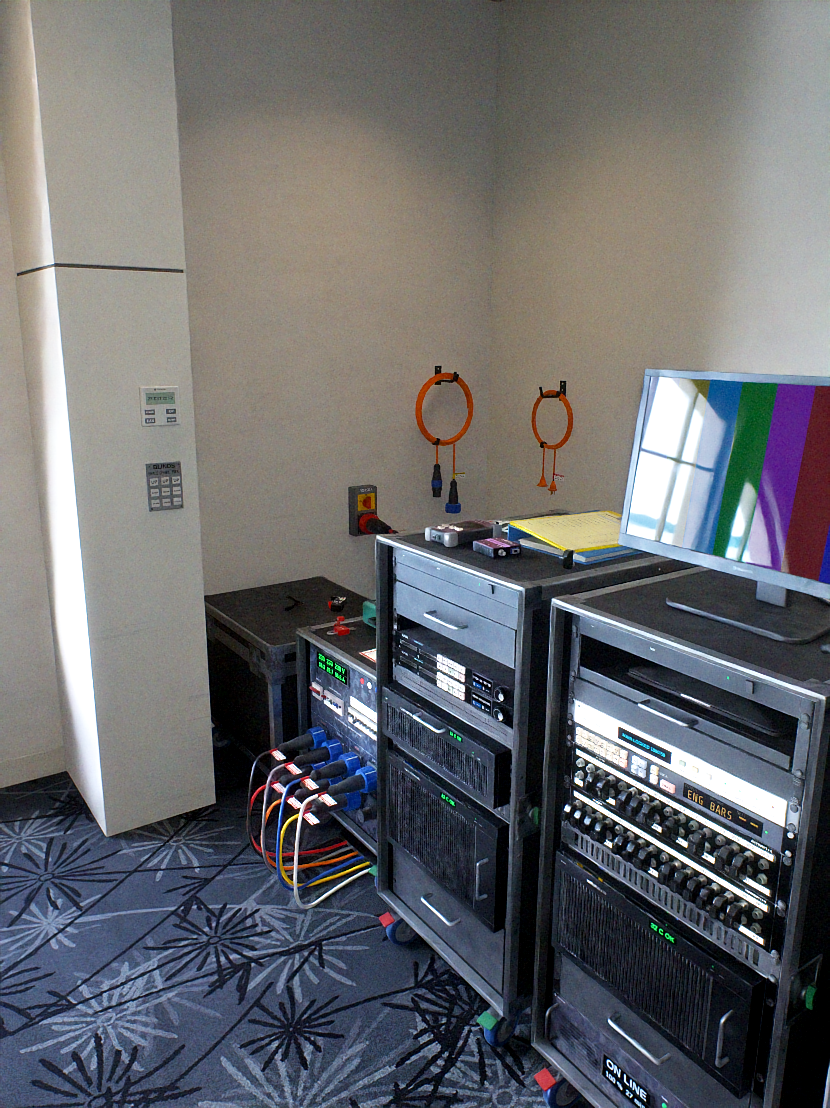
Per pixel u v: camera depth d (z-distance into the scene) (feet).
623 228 10.751
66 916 8.011
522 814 5.905
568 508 12.222
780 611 4.935
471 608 6.123
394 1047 6.568
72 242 7.883
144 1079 6.268
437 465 12.681
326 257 11.305
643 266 10.576
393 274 11.934
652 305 10.543
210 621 10.560
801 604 5.068
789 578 4.611
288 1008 6.939
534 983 5.917
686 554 5.150
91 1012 6.882
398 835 7.211
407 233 11.929
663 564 6.235
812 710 4.020
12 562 9.846
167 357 8.594
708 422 5.027
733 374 4.884
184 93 9.876
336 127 11.016
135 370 8.441
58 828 9.432
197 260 10.349
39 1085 6.211
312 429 11.705
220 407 10.892
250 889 8.423
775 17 8.791
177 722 9.474
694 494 5.108
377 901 8.259
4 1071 6.326
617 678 5.242
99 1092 6.158
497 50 12.158
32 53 7.451
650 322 10.603
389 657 7.174
